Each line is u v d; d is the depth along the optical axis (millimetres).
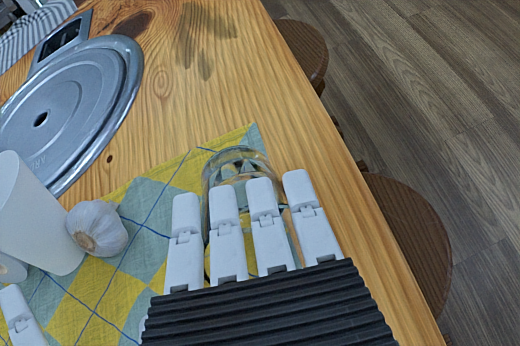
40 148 544
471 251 979
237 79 475
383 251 309
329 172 364
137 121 498
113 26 689
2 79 787
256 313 128
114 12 726
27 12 1798
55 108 590
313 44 911
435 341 259
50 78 667
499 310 873
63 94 605
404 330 271
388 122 1283
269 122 420
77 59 658
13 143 588
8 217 311
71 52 688
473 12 1430
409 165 1176
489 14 1398
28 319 168
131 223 406
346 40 1561
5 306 169
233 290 146
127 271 367
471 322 885
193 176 414
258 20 531
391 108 1309
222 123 443
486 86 1228
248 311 132
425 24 1474
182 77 516
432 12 1500
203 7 604
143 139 475
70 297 384
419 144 1202
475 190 1061
